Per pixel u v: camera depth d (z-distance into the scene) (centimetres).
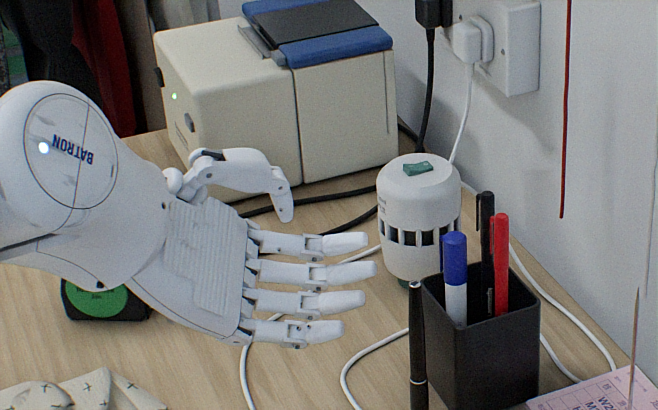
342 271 78.1
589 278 111.7
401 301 110.8
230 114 119.9
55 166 60.1
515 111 117.5
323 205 125.0
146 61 153.6
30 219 59.5
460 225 109.8
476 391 95.5
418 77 138.8
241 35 128.2
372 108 126.8
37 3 137.3
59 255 64.9
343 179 129.3
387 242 109.0
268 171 74.6
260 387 101.0
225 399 99.8
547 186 115.1
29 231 61.4
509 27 107.0
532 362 96.8
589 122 104.6
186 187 72.8
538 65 110.3
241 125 121.0
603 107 101.8
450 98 131.6
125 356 104.7
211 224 73.6
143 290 70.0
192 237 72.1
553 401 96.6
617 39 97.1
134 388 100.7
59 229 60.6
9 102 59.4
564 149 103.8
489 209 93.7
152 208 66.1
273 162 124.6
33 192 58.9
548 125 111.8
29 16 137.5
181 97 122.7
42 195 59.1
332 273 78.3
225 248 74.3
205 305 71.7
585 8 100.6
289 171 125.9
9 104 59.3
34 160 59.1
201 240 72.7
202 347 105.6
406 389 100.5
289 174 126.1
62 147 60.7
